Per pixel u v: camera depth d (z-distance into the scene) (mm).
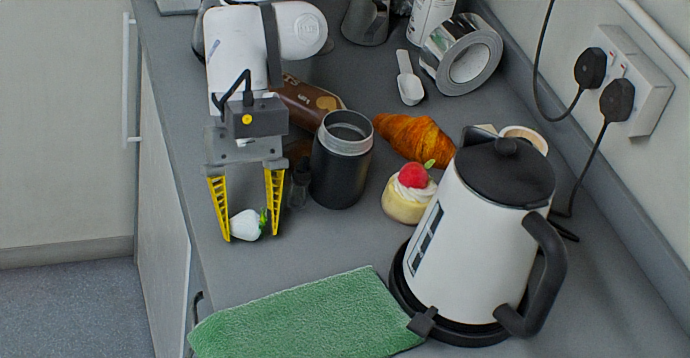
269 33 1036
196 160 1205
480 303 1001
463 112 1396
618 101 1137
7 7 1649
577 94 1236
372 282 1075
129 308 2102
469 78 1419
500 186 927
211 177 1072
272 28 1035
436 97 1415
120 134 1950
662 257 1143
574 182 1309
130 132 1955
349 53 1470
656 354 1075
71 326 2033
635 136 1206
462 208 946
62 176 1981
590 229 1234
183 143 1227
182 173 1181
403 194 1158
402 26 1565
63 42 1742
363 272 1085
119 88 1863
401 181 1159
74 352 1980
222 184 1065
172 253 1553
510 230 939
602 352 1064
